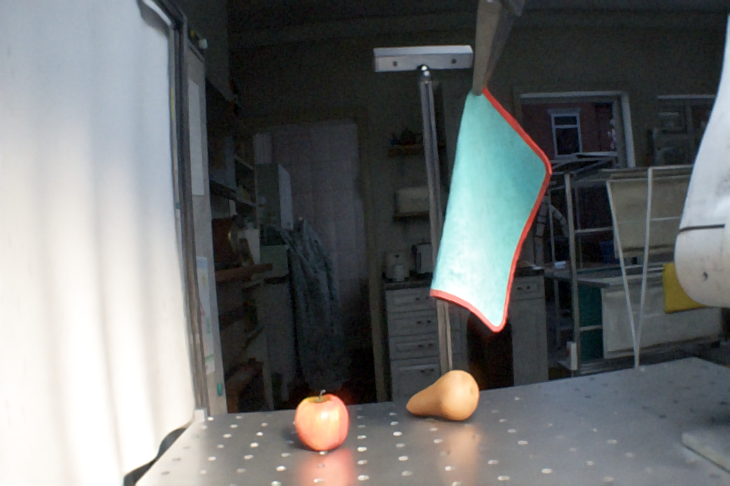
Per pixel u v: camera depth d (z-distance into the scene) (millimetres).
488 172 663
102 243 683
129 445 712
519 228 677
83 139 611
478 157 650
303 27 4340
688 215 674
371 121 4404
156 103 907
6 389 420
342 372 5628
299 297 5261
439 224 945
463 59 949
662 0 4104
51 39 547
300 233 6522
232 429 888
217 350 1690
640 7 4264
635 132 4420
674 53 4439
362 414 928
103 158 696
